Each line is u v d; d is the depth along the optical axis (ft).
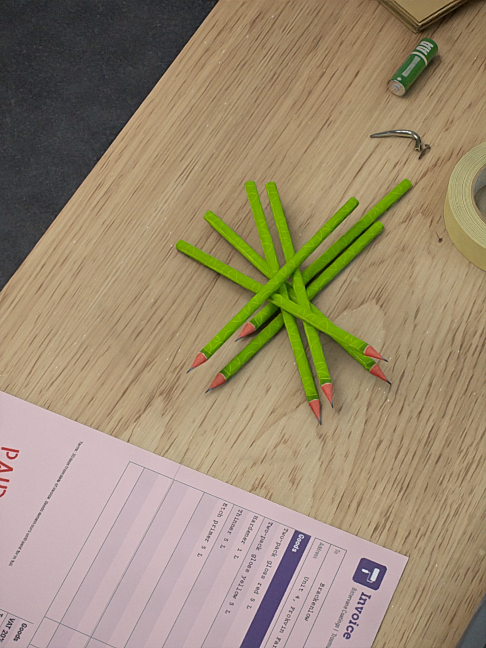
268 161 3.542
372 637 2.924
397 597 2.972
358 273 3.377
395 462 3.129
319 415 3.174
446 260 3.398
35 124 6.731
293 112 3.622
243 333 3.271
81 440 3.145
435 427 3.173
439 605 2.964
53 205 6.496
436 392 3.218
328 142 3.574
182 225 3.443
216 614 2.946
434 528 3.051
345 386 3.224
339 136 3.584
